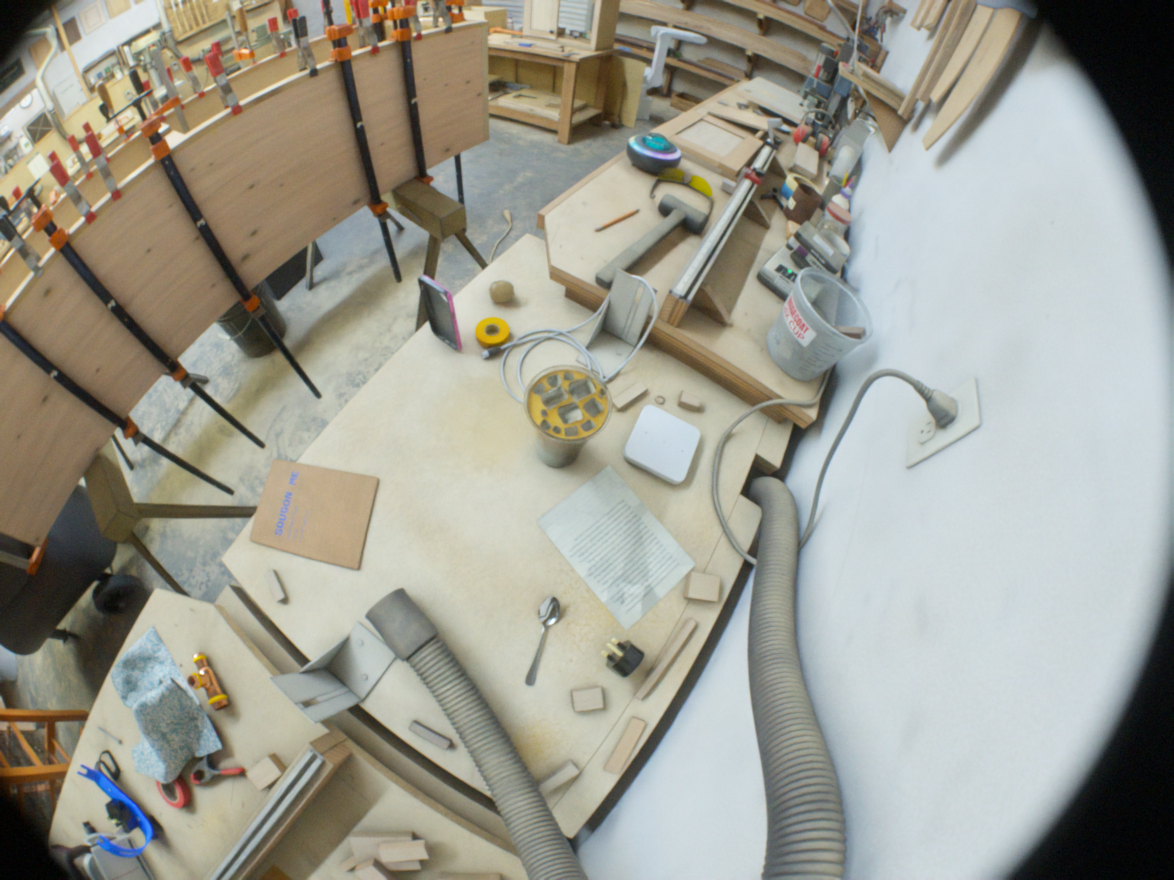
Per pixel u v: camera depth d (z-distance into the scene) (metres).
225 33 2.009
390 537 0.570
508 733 0.457
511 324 0.753
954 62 0.289
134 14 1.328
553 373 0.537
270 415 1.496
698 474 0.641
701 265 0.637
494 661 0.503
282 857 0.261
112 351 0.595
